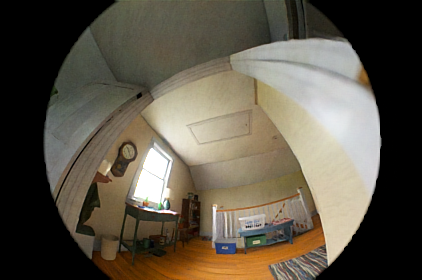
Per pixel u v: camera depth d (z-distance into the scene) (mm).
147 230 979
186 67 1027
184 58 928
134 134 1355
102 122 371
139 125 1494
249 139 2162
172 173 2254
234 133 2002
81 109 283
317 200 235
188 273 422
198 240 1648
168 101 1412
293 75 133
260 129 1914
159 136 2050
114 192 761
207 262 693
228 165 2913
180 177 2563
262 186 2664
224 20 550
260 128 1892
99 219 396
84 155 236
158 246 744
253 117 1682
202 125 1830
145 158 1509
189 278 341
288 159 2490
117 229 545
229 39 745
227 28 632
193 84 1228
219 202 2764
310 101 120
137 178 1221
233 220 2235
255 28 583
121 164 999
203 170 3108
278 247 743
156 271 328
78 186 156
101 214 453
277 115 603
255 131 1962
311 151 307
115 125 486
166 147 2255
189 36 705
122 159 970
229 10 437
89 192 277
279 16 293
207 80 1190
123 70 847
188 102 1455
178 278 313
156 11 349
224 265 608
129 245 467
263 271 348
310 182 309
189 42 767
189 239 1565
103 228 379
